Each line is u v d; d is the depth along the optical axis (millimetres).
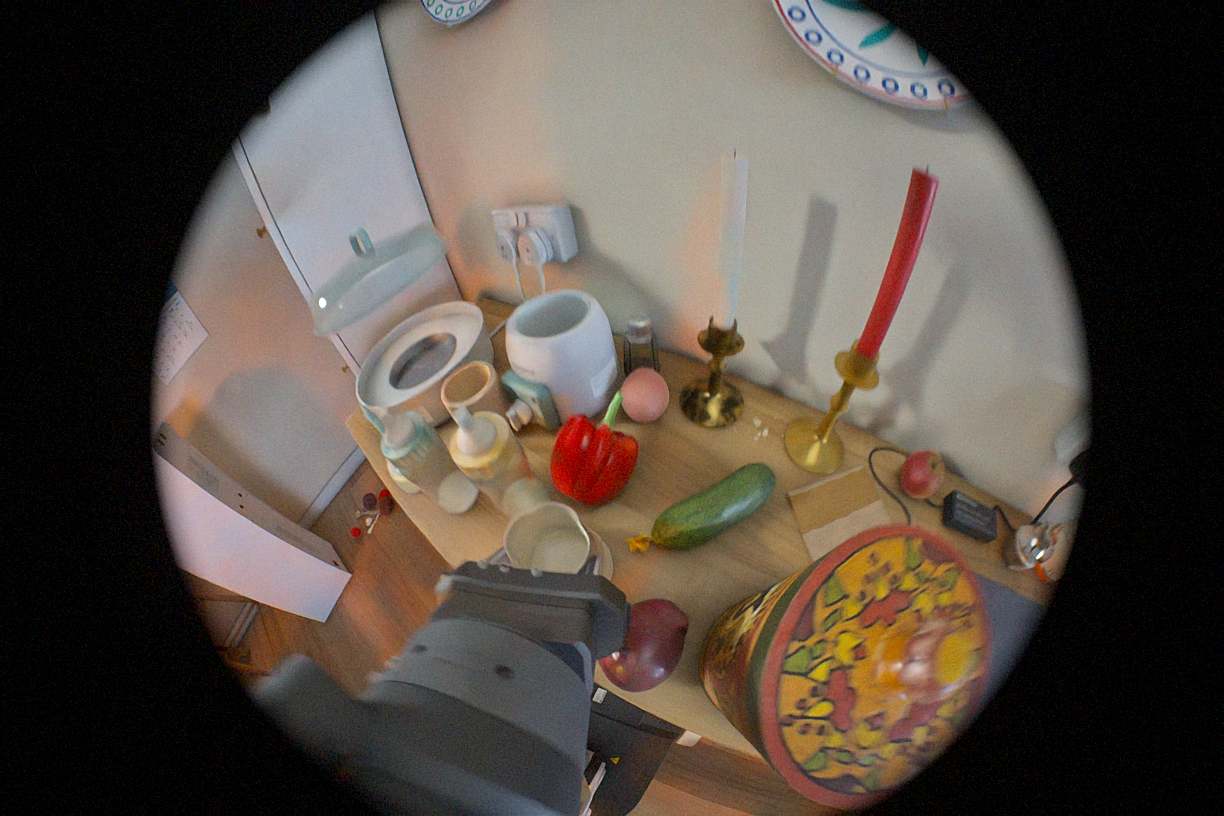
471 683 69
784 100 169
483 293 687
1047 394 138
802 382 395
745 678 105
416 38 209
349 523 1171
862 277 252
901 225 148
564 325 437
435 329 522
